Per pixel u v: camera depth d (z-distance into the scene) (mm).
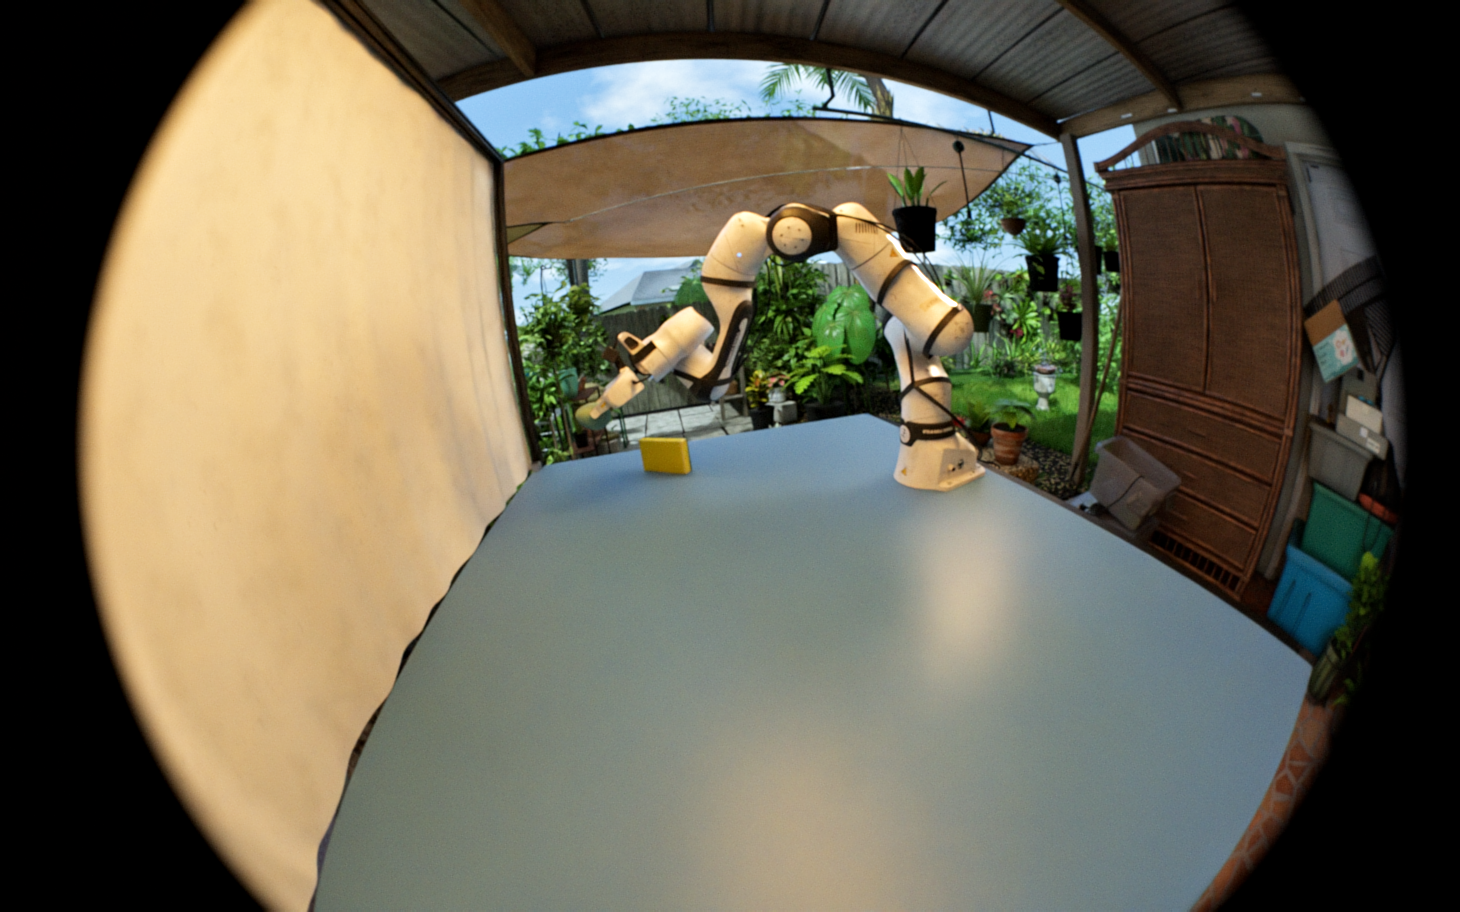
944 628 440
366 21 168
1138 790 145
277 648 192
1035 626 398
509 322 1097
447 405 725
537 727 345
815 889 178
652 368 825
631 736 343
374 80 295
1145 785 144
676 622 521
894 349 829
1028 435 3022
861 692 375
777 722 353
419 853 155
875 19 1006
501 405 1046
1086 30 605
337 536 350
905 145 1826
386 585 433
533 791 265
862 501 806
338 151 286
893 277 680
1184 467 1067
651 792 279
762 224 716
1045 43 830
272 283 226
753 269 769
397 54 295
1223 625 239
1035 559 522
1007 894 123
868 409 4453
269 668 167
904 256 690
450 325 757
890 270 684
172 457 91
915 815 226
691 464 1130
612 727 354
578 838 223
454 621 514
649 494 957
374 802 186
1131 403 1345
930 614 470
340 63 191
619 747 329
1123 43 505
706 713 372
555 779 283
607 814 252
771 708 372
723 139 1731
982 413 1965
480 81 994
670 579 621
